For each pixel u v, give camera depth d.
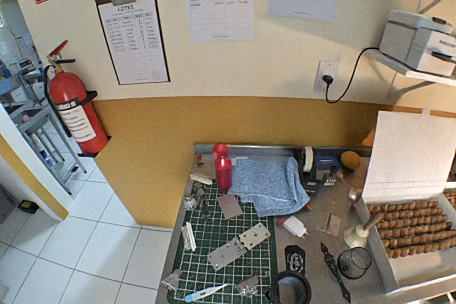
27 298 0.928
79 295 1.025
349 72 0.617
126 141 0.898
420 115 0.500
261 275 0.474
